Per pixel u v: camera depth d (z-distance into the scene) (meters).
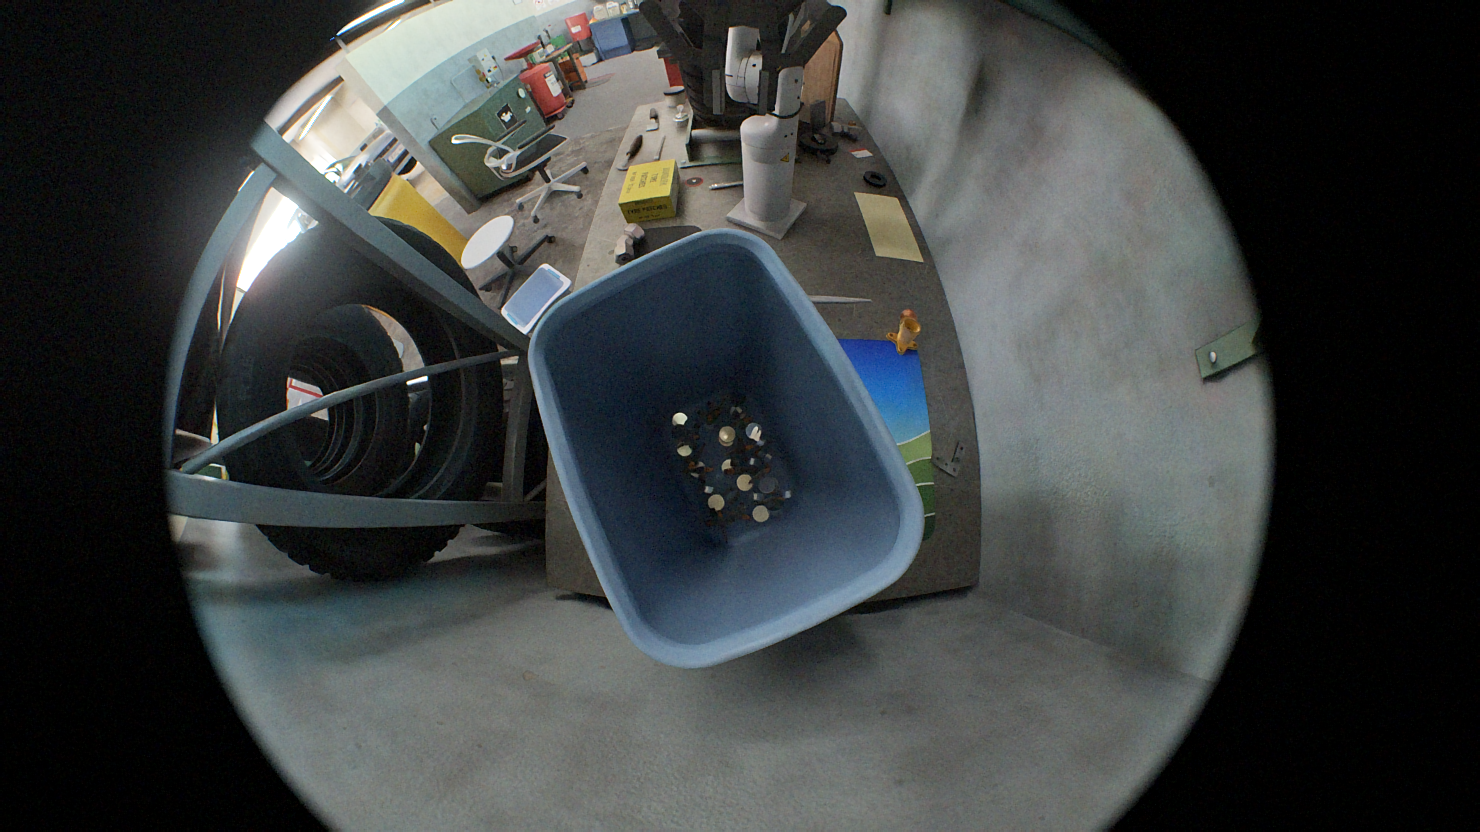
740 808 0.105
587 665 0.278
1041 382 0.284
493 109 1.171
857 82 0.533
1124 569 0.130
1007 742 0.095
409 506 0.327
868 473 0.206
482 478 0.552
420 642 0.218
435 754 0.086
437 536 0.417
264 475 0.109
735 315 0.301
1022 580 0.296
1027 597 0.277
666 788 0.122
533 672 0.240
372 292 0.352
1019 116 0.150
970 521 0.417
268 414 0.119
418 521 0.341
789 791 0.117
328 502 0.190
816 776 0.128
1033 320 0.282
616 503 0.229
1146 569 0.100
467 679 0.191
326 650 0.106
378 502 0.272
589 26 2.046
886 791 0.099
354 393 0.242
